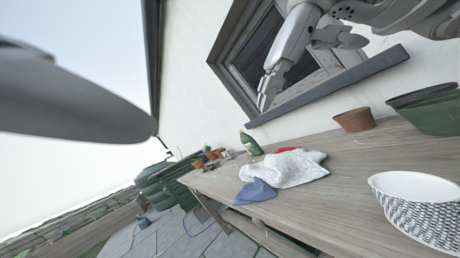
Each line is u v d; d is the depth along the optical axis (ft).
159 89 5.192
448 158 0.522
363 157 0.780
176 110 5.161
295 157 0.995
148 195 7.314
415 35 0.968
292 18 0.438
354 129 1.232
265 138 2.611
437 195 0.293
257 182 0.879
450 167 0.481
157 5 2.480
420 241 0.318
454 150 0.548
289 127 2.109
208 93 3.113
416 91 1.008
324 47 0.542
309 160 0.897
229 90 2.691
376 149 0.804
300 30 0.435
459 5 0.399
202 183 1.818
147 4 2.411
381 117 1.324
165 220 5.944
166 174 4.294
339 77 1.285
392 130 0.959
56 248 5.956
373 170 0.636
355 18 0.485
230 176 1.572
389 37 1.050
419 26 0.507
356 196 0.532
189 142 6.256
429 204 0.274
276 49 0.495
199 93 3.376
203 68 2.767
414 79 1.078
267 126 2.413
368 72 1.140
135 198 8.953
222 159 3.382
